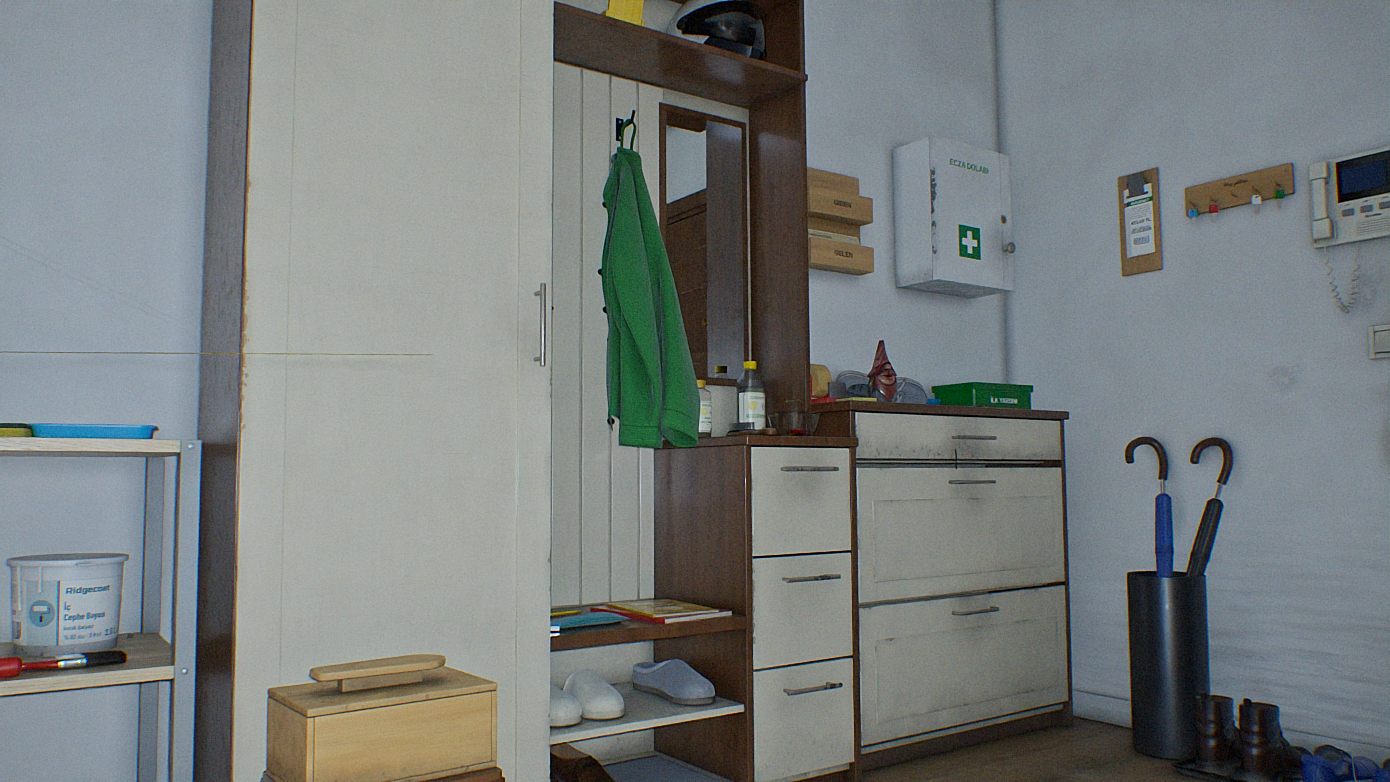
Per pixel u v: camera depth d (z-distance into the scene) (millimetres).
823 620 2379
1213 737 2508
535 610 1940
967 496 2846
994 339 3428
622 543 2520
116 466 1921
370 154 1824
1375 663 2497
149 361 1966
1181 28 2981
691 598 2428
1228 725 2528
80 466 1887
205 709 1821
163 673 1556
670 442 2290
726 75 2607
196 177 2036
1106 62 3183
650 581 2559
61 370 1880
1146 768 2601
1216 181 2865
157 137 2000
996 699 2860
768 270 2751
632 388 2294
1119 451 3098
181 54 2035
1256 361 2769
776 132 2745
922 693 2686
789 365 2663
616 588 2502
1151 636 2720
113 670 1523
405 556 1812
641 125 2636
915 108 3280
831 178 3030
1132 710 2786
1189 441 2917
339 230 1783
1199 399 2897
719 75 2606
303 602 1706
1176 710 2676
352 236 1796
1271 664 2703
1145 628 2735
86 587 1671
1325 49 2648
